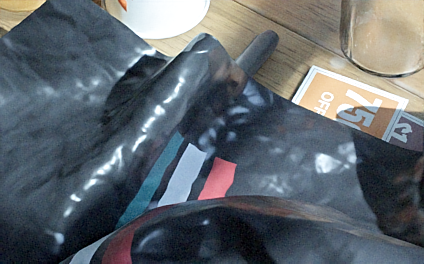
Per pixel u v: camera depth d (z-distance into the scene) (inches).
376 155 18.03
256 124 18.29
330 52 20.37
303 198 17.39
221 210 13.93
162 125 16.46
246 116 18.35
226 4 21.47
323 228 13.47
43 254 15.62
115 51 18.62
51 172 16.65
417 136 18.58
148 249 13.99
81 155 16.51
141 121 16.24
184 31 20.78
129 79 18.71
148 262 14.02
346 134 18.23
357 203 17.32
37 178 16.65
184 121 17.23
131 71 18.80
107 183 16.04
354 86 19.47
